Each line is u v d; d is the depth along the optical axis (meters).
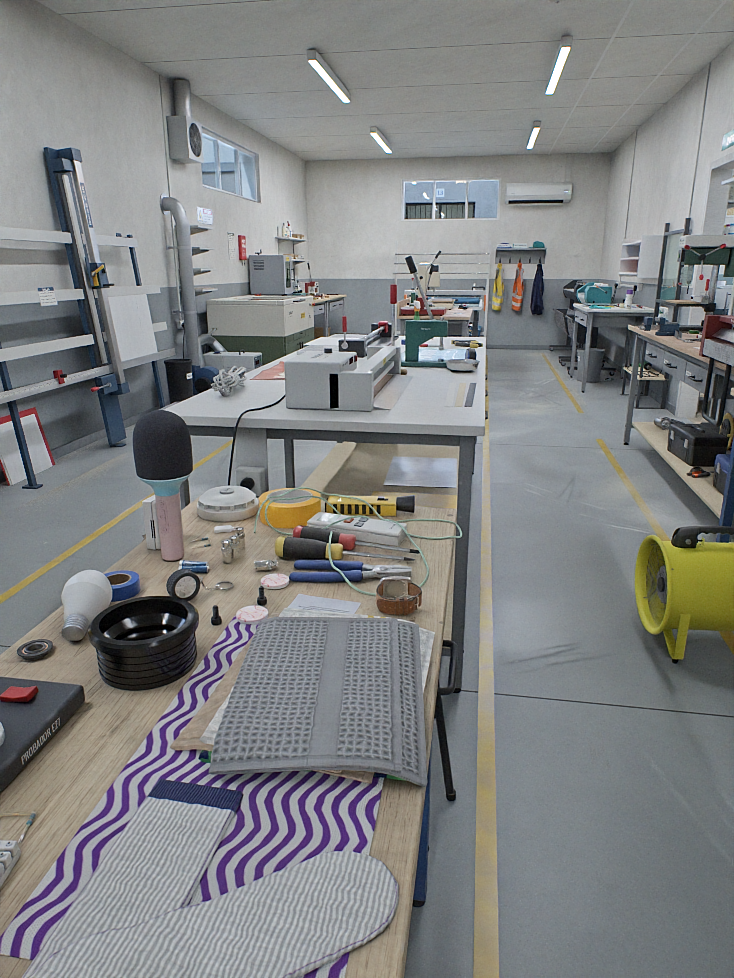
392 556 1.021
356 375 2.063
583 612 2.737
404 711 0.653
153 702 0.694
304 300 7.690
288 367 2.091
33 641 0.794
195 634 0.764
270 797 0.568
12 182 4.365
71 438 5.139
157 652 0.706
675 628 2.383
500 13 4.742
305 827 0.538
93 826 0.539
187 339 6.722
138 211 5.953
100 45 5.257
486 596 2.870
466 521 2.030
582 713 2.117
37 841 0.526
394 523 1.118
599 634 2.572
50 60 4.676
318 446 5.289
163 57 5.720
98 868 0.496
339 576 0.953
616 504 3.984
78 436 5.228
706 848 1.624
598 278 11.015
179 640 0.714
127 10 4.677
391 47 5.470
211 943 0.441
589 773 1.865
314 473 3.969
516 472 4.610
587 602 2.818
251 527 1.163
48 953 0.435
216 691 0.701
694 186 6.133
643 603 2.569
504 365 9.660
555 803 1.761
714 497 3.544
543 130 8.786
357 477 3.892
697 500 4.050
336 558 1.021
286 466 3.420
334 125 8.459
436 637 0.816
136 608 0.786
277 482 4.402
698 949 1.384
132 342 5.518
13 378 4.468
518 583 2.989
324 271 11.706
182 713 0.676
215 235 7.663
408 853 0.515
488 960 1.362
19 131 4.406
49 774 0.596
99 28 5.027
